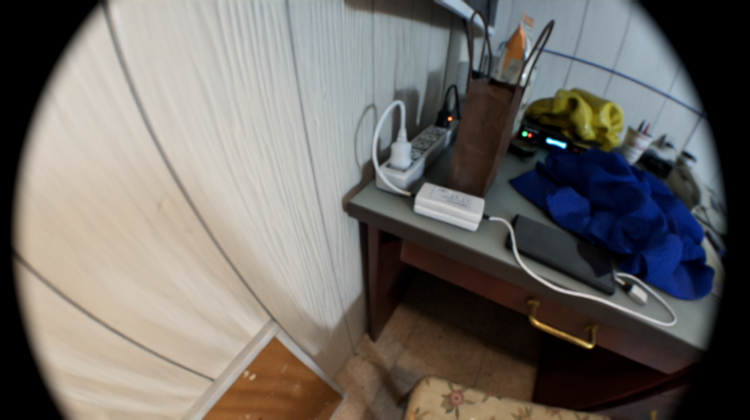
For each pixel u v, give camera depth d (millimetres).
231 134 168
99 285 109
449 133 457
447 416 310
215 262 200
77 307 96
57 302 82
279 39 162
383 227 328
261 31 145
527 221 284
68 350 89
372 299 588
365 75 285
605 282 204
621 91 515
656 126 491
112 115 89
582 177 307
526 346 802
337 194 345
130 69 86
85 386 100
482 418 302
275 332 305
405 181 322
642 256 192
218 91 143
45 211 69
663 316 172
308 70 204
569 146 457
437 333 873
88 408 100
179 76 114
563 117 455
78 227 90
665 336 160
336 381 750
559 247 248
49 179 67
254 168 202
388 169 334
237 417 277
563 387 509
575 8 444
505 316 907
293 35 170
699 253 181
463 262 286
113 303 121
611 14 384
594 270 218
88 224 95
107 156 95
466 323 897
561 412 288
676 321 162
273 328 299
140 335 145
